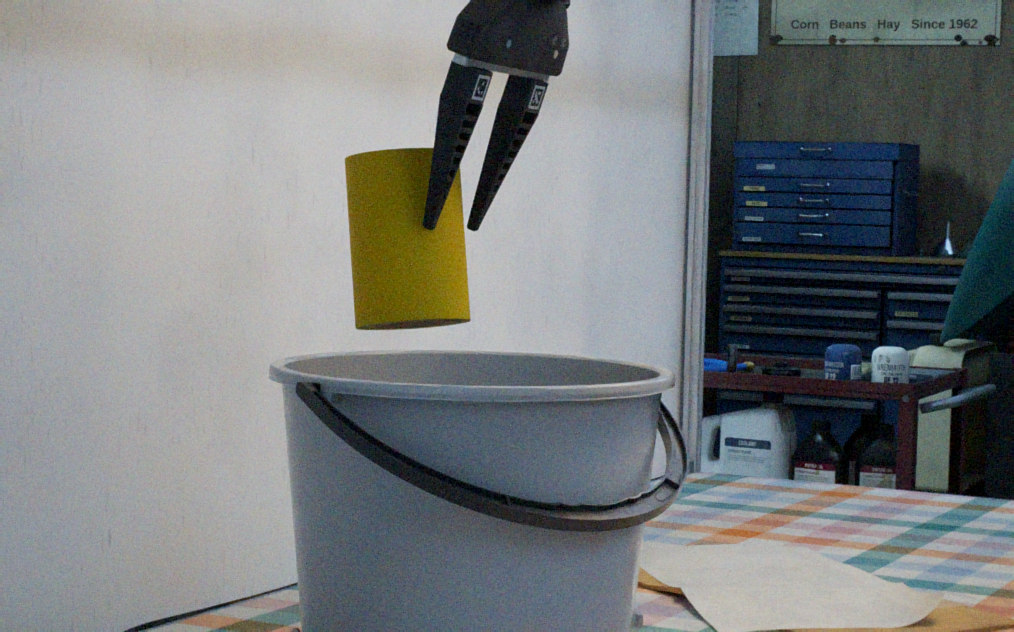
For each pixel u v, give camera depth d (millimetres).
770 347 8128
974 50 8216
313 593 1381
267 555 1851
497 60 1320
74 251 1595
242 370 1805
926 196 8327
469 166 2159
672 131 2626
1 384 1536
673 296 2657
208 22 1739
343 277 1946
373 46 1977
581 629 1353
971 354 5988
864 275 7916
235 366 1796
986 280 5521
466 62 1308
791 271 8077
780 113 8576
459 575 1318
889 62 8367
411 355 1551
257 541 1837
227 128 1768
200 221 1744
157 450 1713
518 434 1307
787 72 8555
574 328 2387
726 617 1768
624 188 2509
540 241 2312
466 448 1305
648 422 1381
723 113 8684
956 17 8236
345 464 1335
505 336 2235
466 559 1316
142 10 1661
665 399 2648
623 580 1382
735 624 1745
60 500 1596
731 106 8667
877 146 7981
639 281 2563
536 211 2297
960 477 4415
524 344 2282
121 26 1632
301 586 1404
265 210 1821
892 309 7909
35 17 1547
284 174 1843
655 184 2588
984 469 5993
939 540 2211
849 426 8004
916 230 8239
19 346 1551
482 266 2196
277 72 1826
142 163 1672
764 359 4614
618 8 2466
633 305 2551
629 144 2516
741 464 4231
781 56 8563
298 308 1875
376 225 1366
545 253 2326
